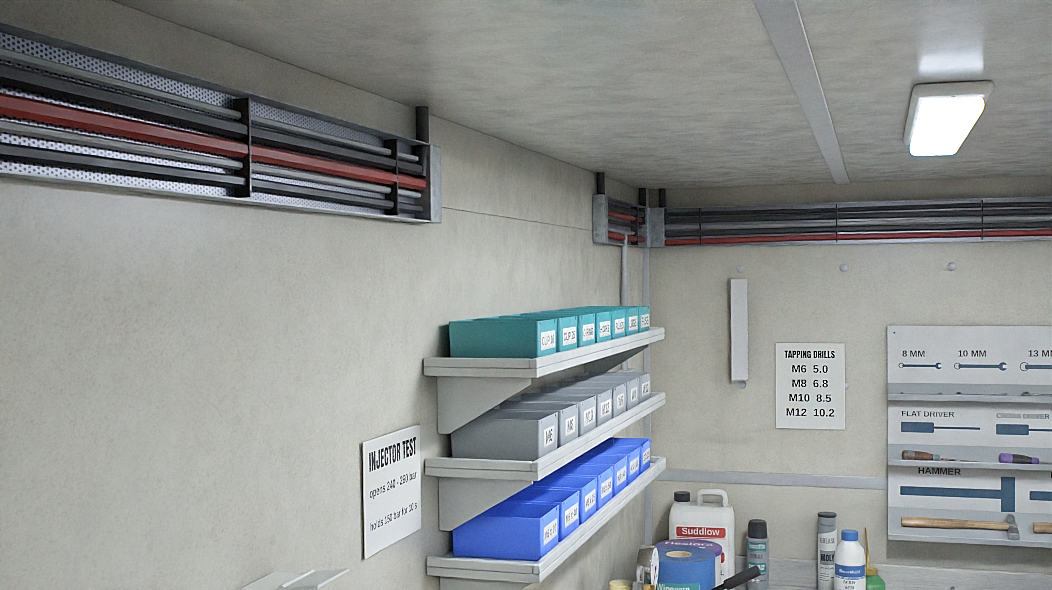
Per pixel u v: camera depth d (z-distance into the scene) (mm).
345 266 1510
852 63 1412
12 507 922
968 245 3137
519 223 2245
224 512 1225
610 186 3014
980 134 2145
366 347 1570
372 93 1595
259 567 1293
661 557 2868
